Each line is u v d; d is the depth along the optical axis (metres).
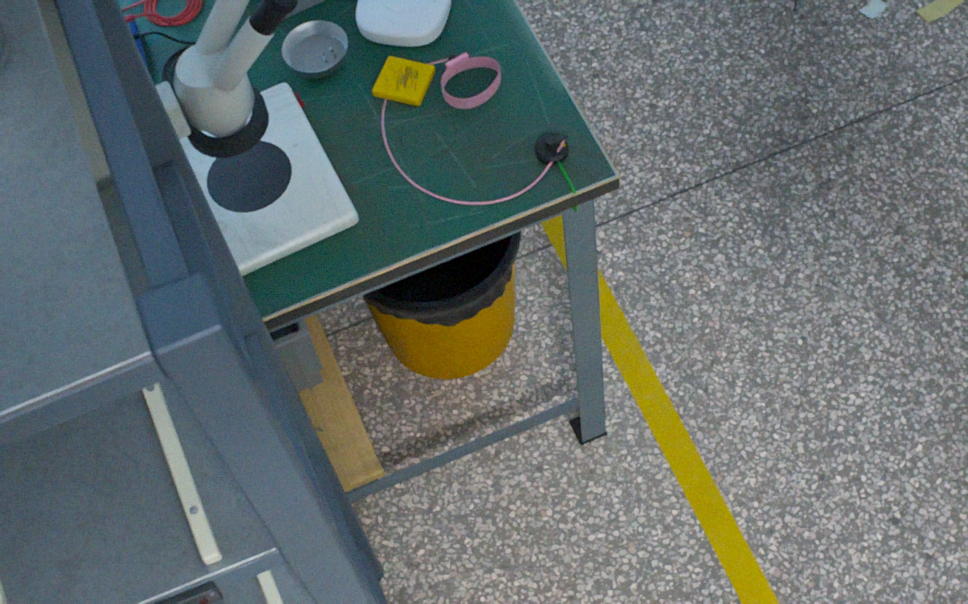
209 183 1.711
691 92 2.656
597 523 2.286
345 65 1.804
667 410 2.365
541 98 1.755
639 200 2.557
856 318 2.413
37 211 0.851
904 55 2.658
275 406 1.499
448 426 2.386
